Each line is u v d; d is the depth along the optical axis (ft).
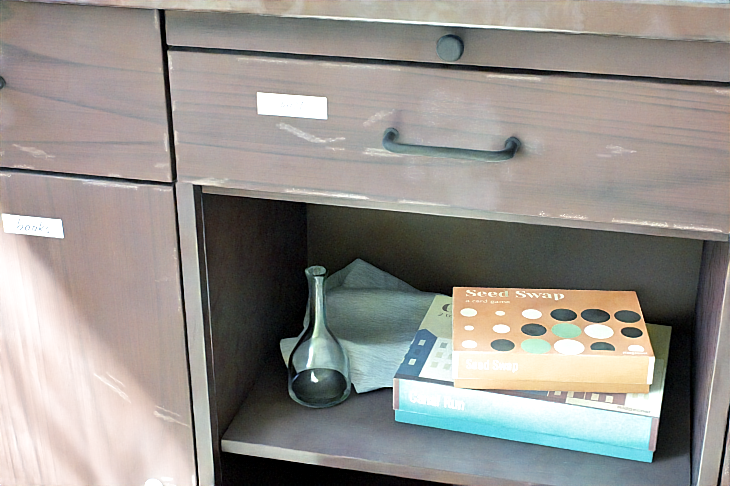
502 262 4.771
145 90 3.510
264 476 4.659
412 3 3.074
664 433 4.097
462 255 4.800
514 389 4.013
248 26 3.349
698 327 4.328
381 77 3.319
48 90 3.587
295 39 3.332
